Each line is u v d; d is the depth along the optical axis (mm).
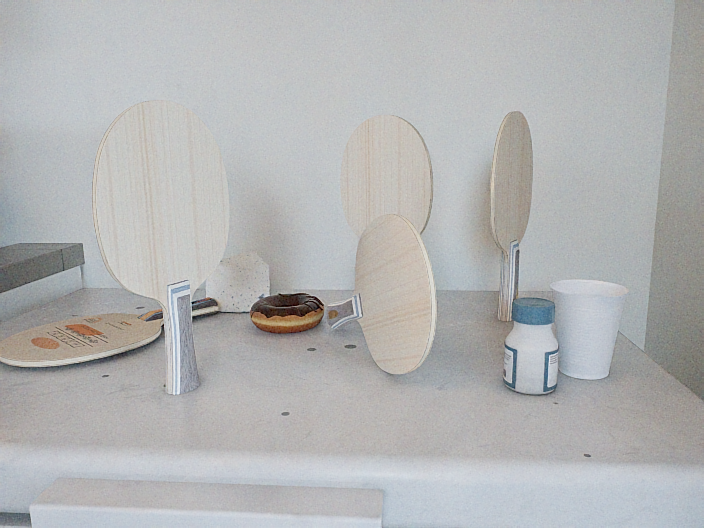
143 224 474
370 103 943
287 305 738
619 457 403
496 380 540
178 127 499
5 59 980
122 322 693
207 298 766
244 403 498
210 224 543
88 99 981
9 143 1008
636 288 965
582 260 964
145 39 954
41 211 1028
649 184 931
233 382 544
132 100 975
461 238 974
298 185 980
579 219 951
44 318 765
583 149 929
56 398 513
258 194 988
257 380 548
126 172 455
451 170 953
